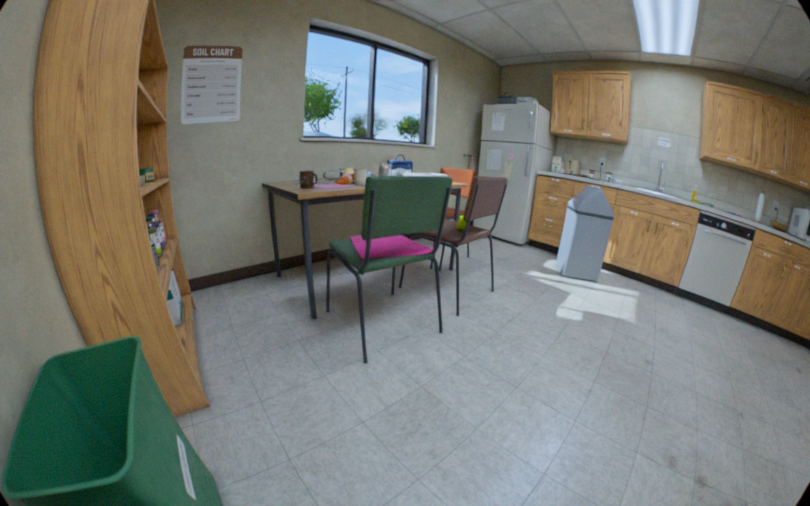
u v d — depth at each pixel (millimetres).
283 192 1393
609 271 2387
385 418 916
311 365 1160
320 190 1339
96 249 479
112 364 380
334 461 722
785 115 683
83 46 279
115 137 448
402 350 1311
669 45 1346
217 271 1771
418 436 842
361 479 669
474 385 1087
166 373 693
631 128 2239
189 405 768
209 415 791
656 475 512
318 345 1302
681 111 1736
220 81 1387
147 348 636
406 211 1109
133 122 472
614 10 1269
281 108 1744
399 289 1938
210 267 1727
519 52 2672
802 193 773
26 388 168
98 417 342
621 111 2075
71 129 344
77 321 452
